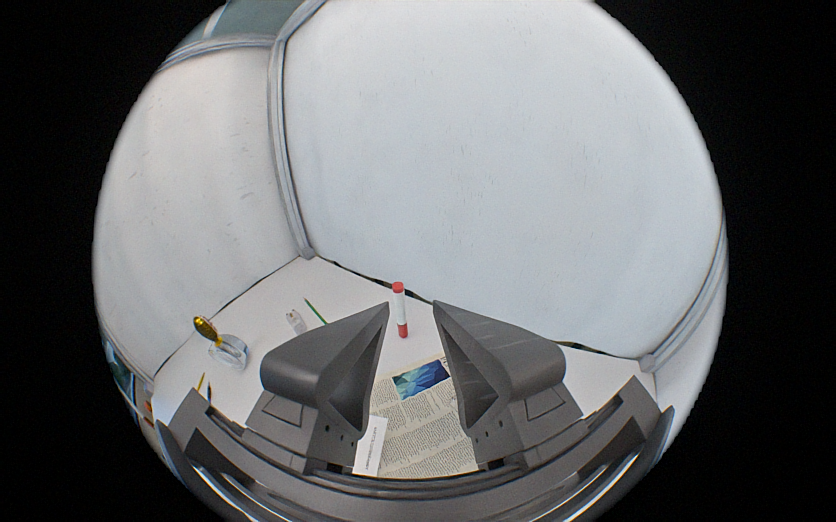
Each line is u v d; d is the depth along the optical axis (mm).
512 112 129
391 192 293
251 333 268
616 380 106
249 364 202
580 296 180
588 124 77
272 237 462
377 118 220
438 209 255
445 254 294
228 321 279
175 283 155
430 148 207
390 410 180
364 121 232
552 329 237
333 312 350
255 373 191
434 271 325
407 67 142
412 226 307
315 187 397
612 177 87
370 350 71
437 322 92
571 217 151
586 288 168
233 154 242
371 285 431
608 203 106
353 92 199
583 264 162
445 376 216
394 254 374
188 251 195
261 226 413
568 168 124
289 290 410
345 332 52
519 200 184
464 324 57
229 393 131
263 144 316
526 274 224
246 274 398
